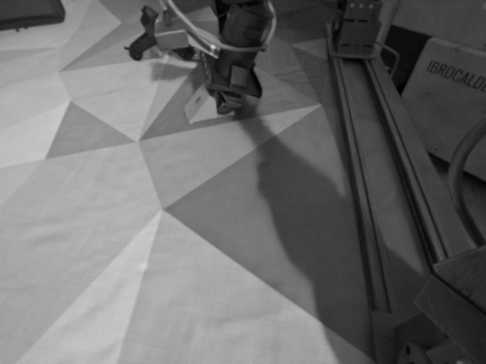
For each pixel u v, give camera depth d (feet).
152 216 1.049
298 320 0.791
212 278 0.879
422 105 4.293
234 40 1.182
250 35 1.146
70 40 2.351
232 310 0.811
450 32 3.702
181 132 1.420
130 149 1.325
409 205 1.077
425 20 3.860
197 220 1.037
